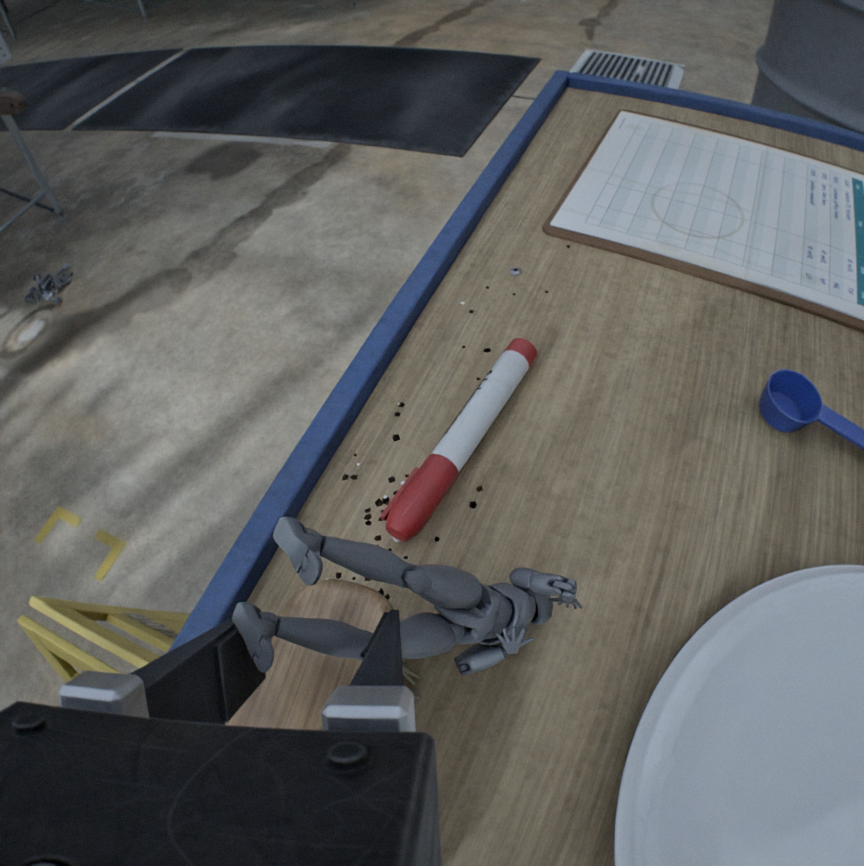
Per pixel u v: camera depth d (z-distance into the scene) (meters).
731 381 0.324
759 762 0.208
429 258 0.389
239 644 0.168
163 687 0.127
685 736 0.205
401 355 0.356
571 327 0.358
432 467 0.288
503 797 0.216
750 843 0.190
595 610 0.257
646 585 0.261
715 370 0.330
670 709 0.208
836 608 0.226
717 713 0.216
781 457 0.292
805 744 0.209
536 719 0.232
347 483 0.308
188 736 0.093
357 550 0.171
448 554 0.280
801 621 0.227
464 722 0.235
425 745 0.091
